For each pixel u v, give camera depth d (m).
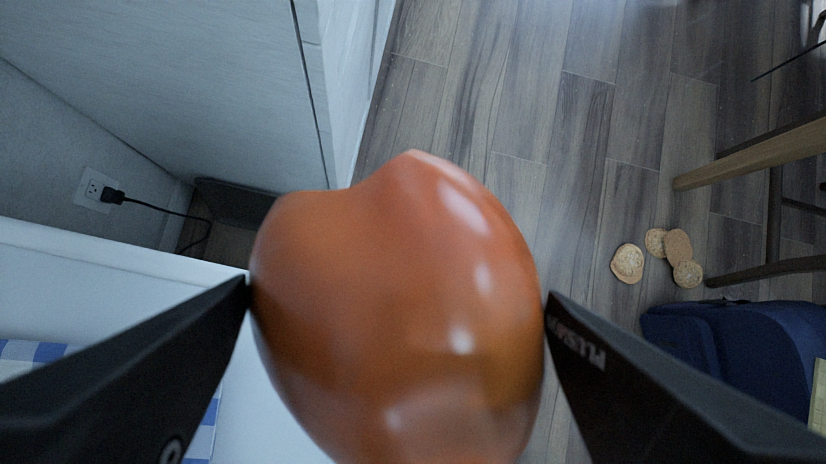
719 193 1.412
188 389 0.085
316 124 0.550
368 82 1.084
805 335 0.891
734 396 0.069
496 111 1.373
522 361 0.090
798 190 1.447
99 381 0.062
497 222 0.099
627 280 1.316
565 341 0.099
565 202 1.347
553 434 1.223
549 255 1.312
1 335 0.365
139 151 0.899
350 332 0.085
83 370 0.065
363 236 0.092
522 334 0.091
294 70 0.413
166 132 0.716
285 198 0.106
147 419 0.073
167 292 0.385
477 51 1.401
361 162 1.296
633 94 1.439
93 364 0.066
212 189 1.059
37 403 0.057
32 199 0.669
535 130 1.377
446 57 1.385
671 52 1.483
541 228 1.323
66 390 0.060
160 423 0.077
